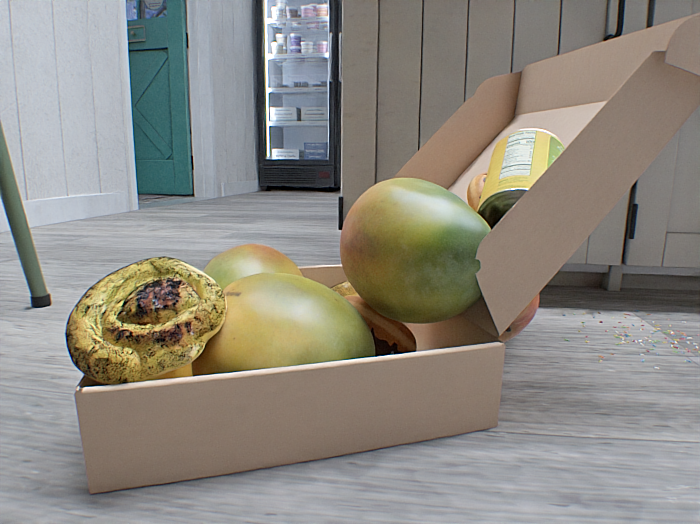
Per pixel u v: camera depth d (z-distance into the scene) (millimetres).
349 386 319
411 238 351
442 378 341
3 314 627
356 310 395
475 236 344
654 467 312
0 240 1269
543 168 380
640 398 412
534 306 494
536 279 363
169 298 307
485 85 638
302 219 1837
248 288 351
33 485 287
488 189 391
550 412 390
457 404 350
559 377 457
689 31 354
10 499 273
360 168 783
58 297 716
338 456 329
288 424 312
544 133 418
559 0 694
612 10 681
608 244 753
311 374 309
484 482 301
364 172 784
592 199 364
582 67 536
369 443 334
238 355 316
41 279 658
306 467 316
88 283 806
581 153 352
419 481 302
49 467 306
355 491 293
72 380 437
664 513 268
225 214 2007
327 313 355
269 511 273
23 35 1480
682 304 710
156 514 268
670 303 715
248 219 1822
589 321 629
